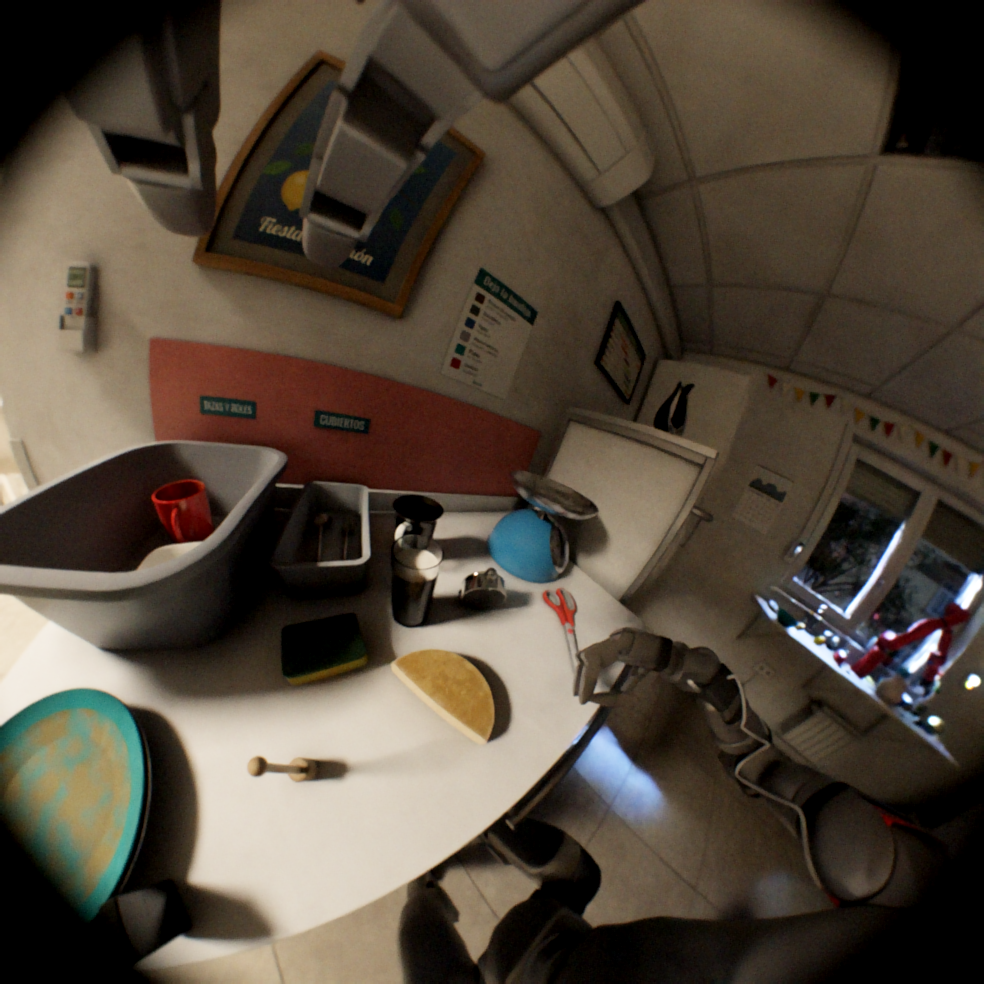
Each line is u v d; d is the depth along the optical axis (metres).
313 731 0.083
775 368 0.678
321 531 0.297
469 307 0.369
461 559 0.430
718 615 0.966
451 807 0.069
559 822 0.252
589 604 0.416
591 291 0.511
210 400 0.153
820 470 0.514
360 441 0.381
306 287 0.178
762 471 0.834
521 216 0.280
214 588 0.087
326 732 0.089
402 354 0.352
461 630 0.271
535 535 0.441
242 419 0.208
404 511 0.379
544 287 0.429
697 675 0.130
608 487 0.535
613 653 0.169
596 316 0.579
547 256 0.377
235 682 0.071
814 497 0.548
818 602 0.455
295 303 0.185
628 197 0.324
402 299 0.279
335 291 0.206
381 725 0.119
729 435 0.707
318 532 0.291
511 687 0.208
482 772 0.106
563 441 0.662
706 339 0.937
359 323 0.272
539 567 0.426
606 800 0.319
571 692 0.214
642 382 0.998
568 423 0.643
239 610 0.121
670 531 0.389
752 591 0.814
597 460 0.564
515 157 0.165
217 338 0.123
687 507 0.362
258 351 0.184
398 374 0.368
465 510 0.646
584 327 0.577
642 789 0.337
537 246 0.348
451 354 0.408
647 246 0.507
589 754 0.525
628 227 0.370
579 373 0.672
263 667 0.102
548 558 0.430
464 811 0.068
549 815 0.279
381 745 0.102
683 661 0.146
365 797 0.055
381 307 0.267
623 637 0.178
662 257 0.566
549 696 0.205
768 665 0.579
